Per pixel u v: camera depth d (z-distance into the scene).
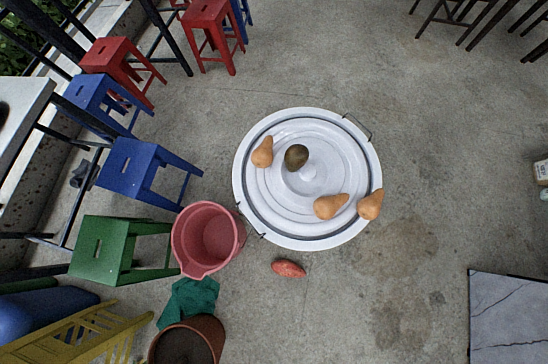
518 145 1.181
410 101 1.324
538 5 1.283
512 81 1.355
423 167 1.170
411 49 1.487
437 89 1.350
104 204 1.200
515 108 1.275
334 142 0.650
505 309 0.714
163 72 1.531
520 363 0.611
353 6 1.690
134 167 0.772
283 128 0.664
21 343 0.554
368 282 0.993
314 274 1.024
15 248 1.061
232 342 0.933
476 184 1.116
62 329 0.680
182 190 1.042
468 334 0.871
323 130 0.661
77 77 0.978
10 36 0.915
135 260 1.044
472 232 1.030
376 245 1.050
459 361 0.836
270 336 0.936
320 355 0.895
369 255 1.036
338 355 0.890
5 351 0.509
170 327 0.743
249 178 0.618
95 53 1.032
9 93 0.563
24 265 1.093
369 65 1.440
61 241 0.964
